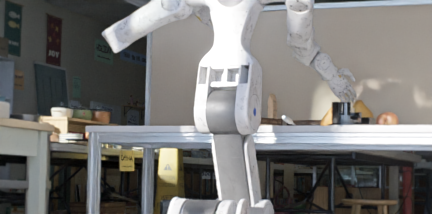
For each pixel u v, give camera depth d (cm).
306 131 374.4
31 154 381.9
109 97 1373.5
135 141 398.8
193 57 459.3
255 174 351.1
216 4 349.2
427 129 359.4
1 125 357.6
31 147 382.0
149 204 454.8
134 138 400.1
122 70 1413.4
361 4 433.3
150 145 456.0
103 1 1198.4
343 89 407.8
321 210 491.1
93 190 403.2
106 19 1329.3
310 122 425.5
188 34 461.1
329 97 436.1
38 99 1169.5
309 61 395.1
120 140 401.0
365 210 658.3
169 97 461.6
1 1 1118.3
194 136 391.5
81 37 1297.6
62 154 559.4
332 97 435.6
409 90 424.6
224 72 342.4
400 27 428.2
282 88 443.6
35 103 1186.3
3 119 357.2
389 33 429.6
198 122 340.6
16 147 371.8
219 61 344.0
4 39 1060.7
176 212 319.8
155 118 463.1
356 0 1159.0
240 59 341.3
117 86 1397.6
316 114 437.4
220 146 345.1
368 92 430.5
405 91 425.1
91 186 404.7
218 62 344.1
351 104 432.5
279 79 444.5
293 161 570.2
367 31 432.9
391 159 559.3
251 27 349.5
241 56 341.5
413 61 425.1
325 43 438.8
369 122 400.4
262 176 566.3
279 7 445.7
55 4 1225.2
